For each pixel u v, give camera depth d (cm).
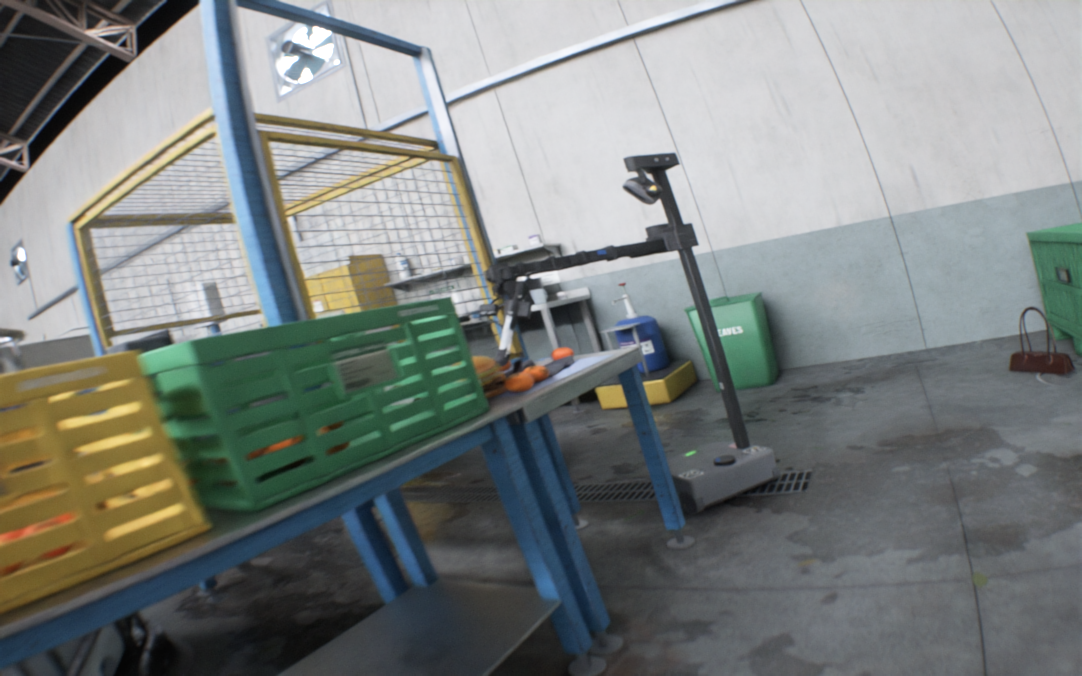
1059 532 111.7
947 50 306.6
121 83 686.4
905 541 133.1
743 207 384.0
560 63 416.5
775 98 359.8
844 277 365.0
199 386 63.1
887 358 350.3
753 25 354.0
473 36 441.9
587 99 413.8
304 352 77.0
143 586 48.2
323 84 517.4
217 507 67.7
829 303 372.1
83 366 51.6
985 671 75.9
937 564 117.7
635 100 399.3
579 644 107.2
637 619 127.5
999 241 319.1
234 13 116.9
